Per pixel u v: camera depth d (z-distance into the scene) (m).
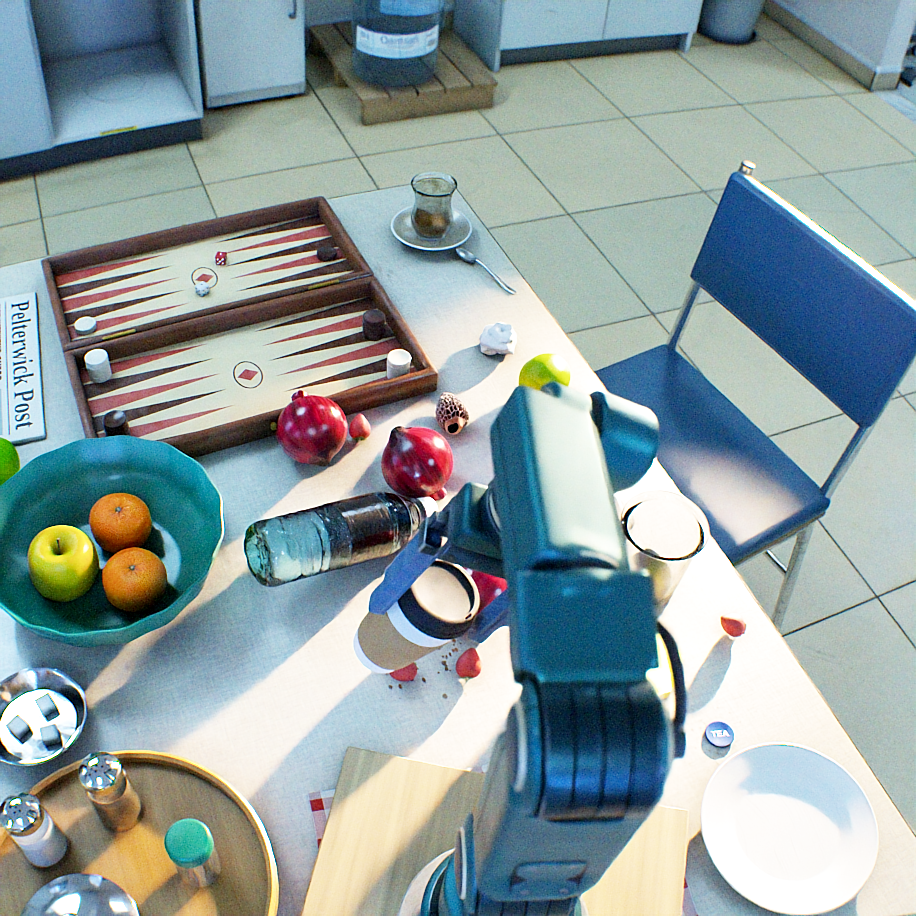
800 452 2.202
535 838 0.444
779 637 0.984
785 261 1.403
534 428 0.494
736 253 1.476
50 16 2.902
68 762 0.842
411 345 1.194
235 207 2.685
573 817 0.396
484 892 0.524
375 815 0.819
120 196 2.697
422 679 0.928
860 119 3.343
